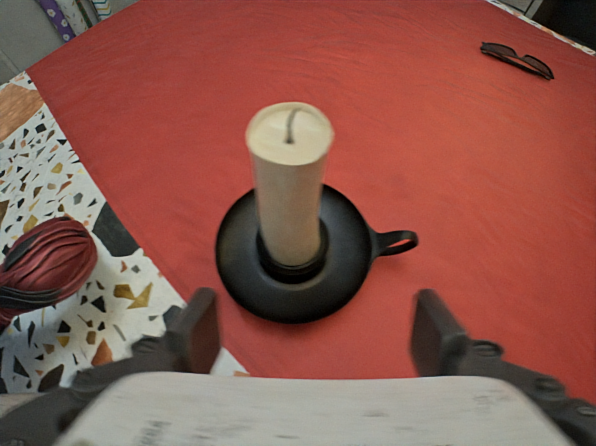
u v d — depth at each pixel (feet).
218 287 1.032
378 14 1.710
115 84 1.475
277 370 0.924
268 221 0.693
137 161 1.250
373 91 1.399
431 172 1.211
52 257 0.690
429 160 1.235
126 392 0.207
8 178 1.251
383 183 1.189
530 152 1.266
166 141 1.289
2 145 1.349
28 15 2.984
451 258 1.063
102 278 1.046
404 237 0.883
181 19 1.723
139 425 0.172
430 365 0.354
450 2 1.844
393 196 1.166
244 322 0.985
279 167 0.510
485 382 0.212
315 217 0.728
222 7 1.764
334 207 1.022
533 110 1.388
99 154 1.276
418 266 1.053
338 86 1.411
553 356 0.901
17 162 1.291
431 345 0.357
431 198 1.162
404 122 1.319
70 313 0.990
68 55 1.655
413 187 1.182
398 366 0.922
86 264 0.788
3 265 0.637
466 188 1.181
